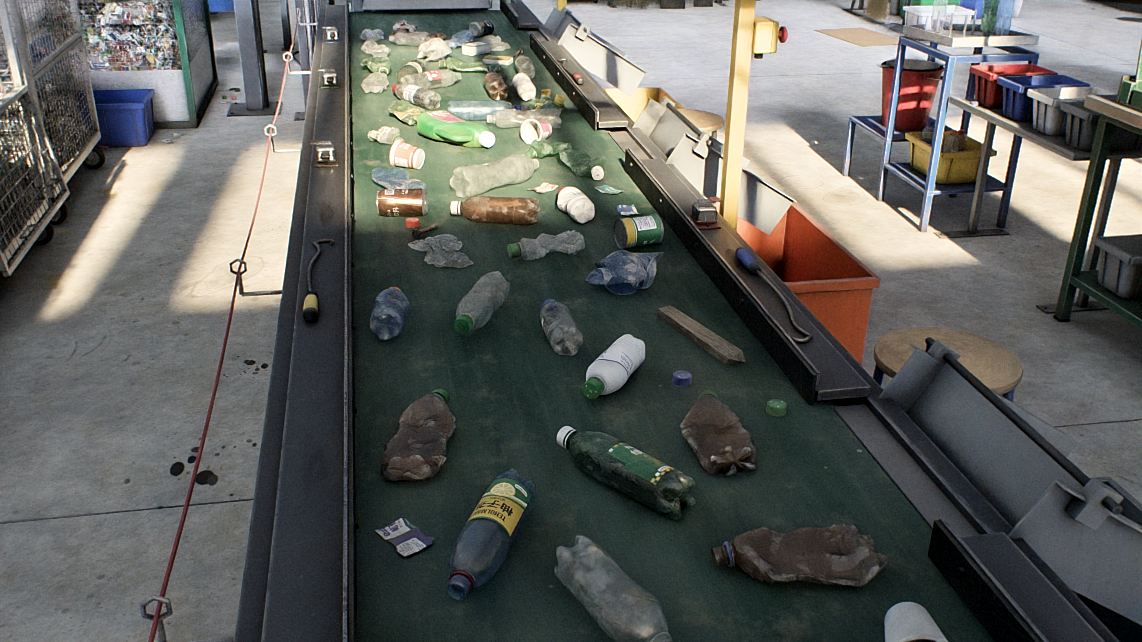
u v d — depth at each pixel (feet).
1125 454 10.745
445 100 11.910
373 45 14.644
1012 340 13.059
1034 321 13.565
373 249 7.813
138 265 14.798
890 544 4.718
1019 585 4.327
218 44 28.743
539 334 6.572
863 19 33.849
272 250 15.380
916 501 5.025
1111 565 4.881
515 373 6.108
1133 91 11.921
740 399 5.873
